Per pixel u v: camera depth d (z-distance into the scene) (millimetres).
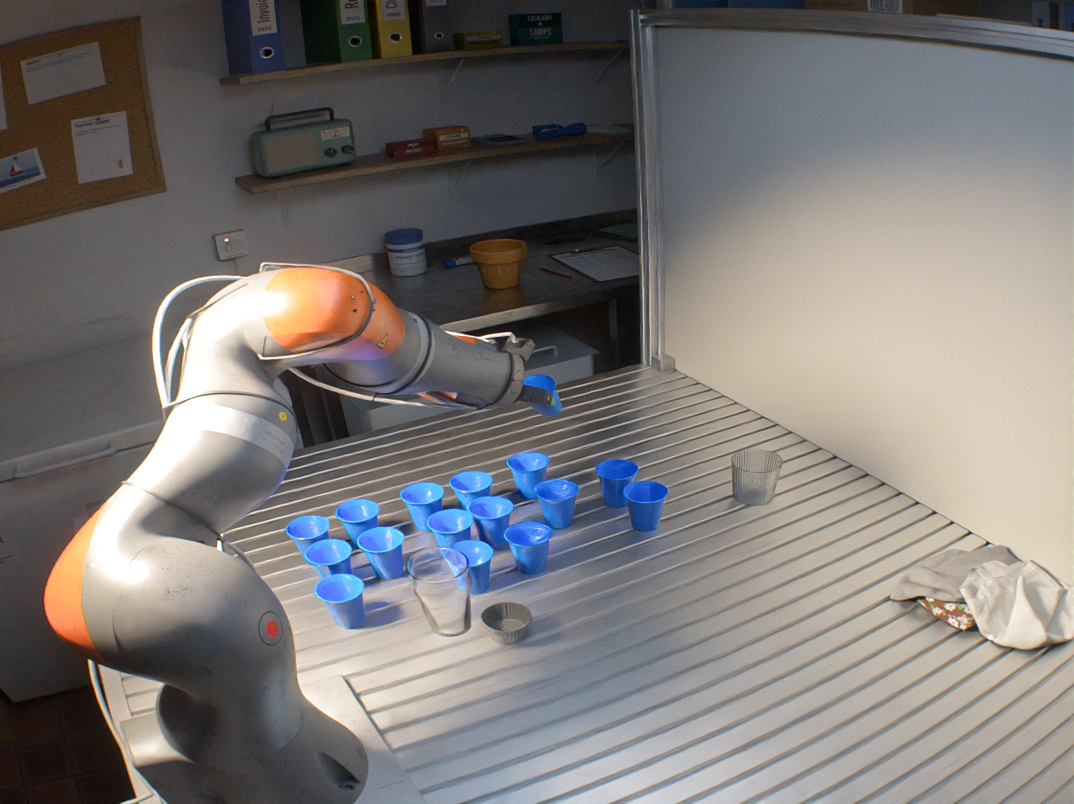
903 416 1391
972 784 823
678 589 1253
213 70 1952
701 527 1400
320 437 2674
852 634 1121
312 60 2012
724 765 918
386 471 1618
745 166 1514
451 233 2545
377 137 2278
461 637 1175
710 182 1622
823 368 1536
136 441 1662
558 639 1163
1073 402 1062
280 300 881
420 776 925
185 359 896
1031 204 1013
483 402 1265
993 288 1131
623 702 1038
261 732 755
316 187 2269
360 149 2273
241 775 775
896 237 1265
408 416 2152
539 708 1035
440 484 1567
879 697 997
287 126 2042
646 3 1659
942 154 1116
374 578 1316
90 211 1983
